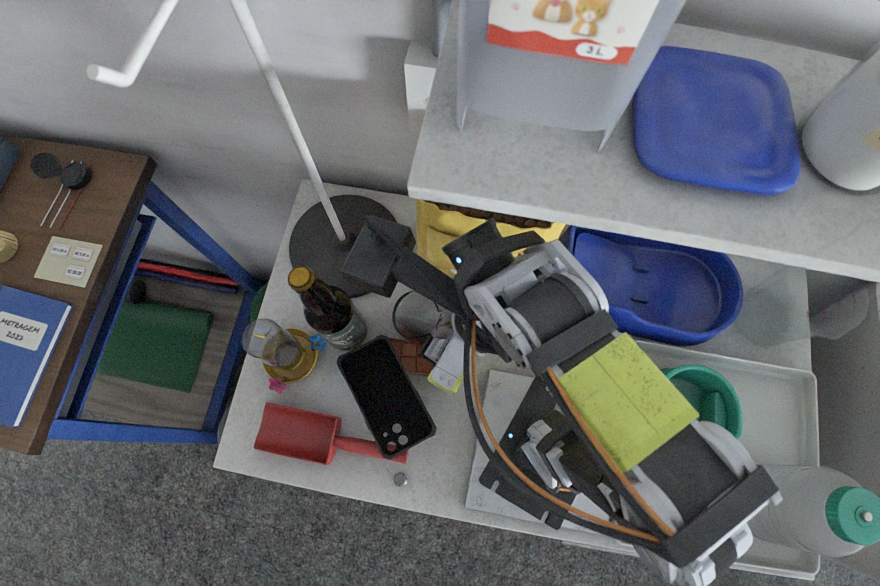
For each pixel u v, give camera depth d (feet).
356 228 2.550
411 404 2.202
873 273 1.121
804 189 1.175
